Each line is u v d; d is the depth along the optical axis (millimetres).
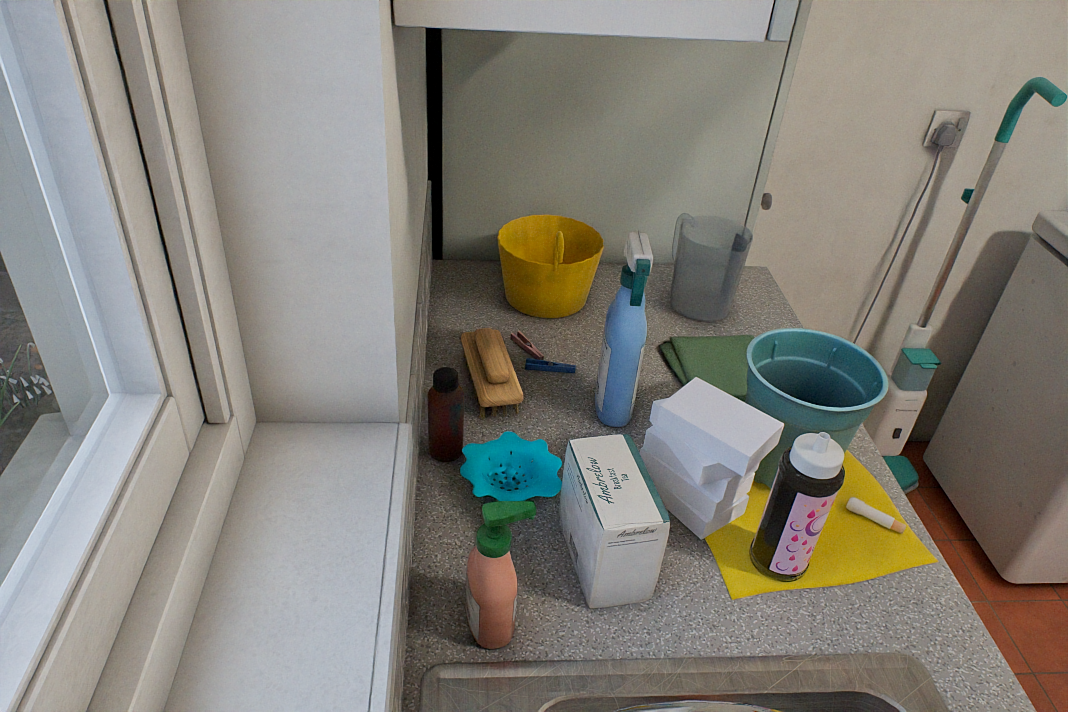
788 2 627
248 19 525
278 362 693
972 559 2118
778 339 1003
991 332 2065
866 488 1006
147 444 539
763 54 1240
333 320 671
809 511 809
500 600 745
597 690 760
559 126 1289
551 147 1309
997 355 2041
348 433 726
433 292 1323
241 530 628
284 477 677
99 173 471
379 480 680
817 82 1791
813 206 1978
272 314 664
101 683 466
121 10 461
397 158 692
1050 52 1783
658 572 822
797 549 844
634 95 1266
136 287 522
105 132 465
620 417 1059
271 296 653
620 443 864
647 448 948
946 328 2235
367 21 531
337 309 665
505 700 746
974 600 2009
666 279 1404
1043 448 1878
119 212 494
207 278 584
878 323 2209
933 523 2215
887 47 1754
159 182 524
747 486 934
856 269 2098
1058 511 1850
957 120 1857
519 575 867
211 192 591
